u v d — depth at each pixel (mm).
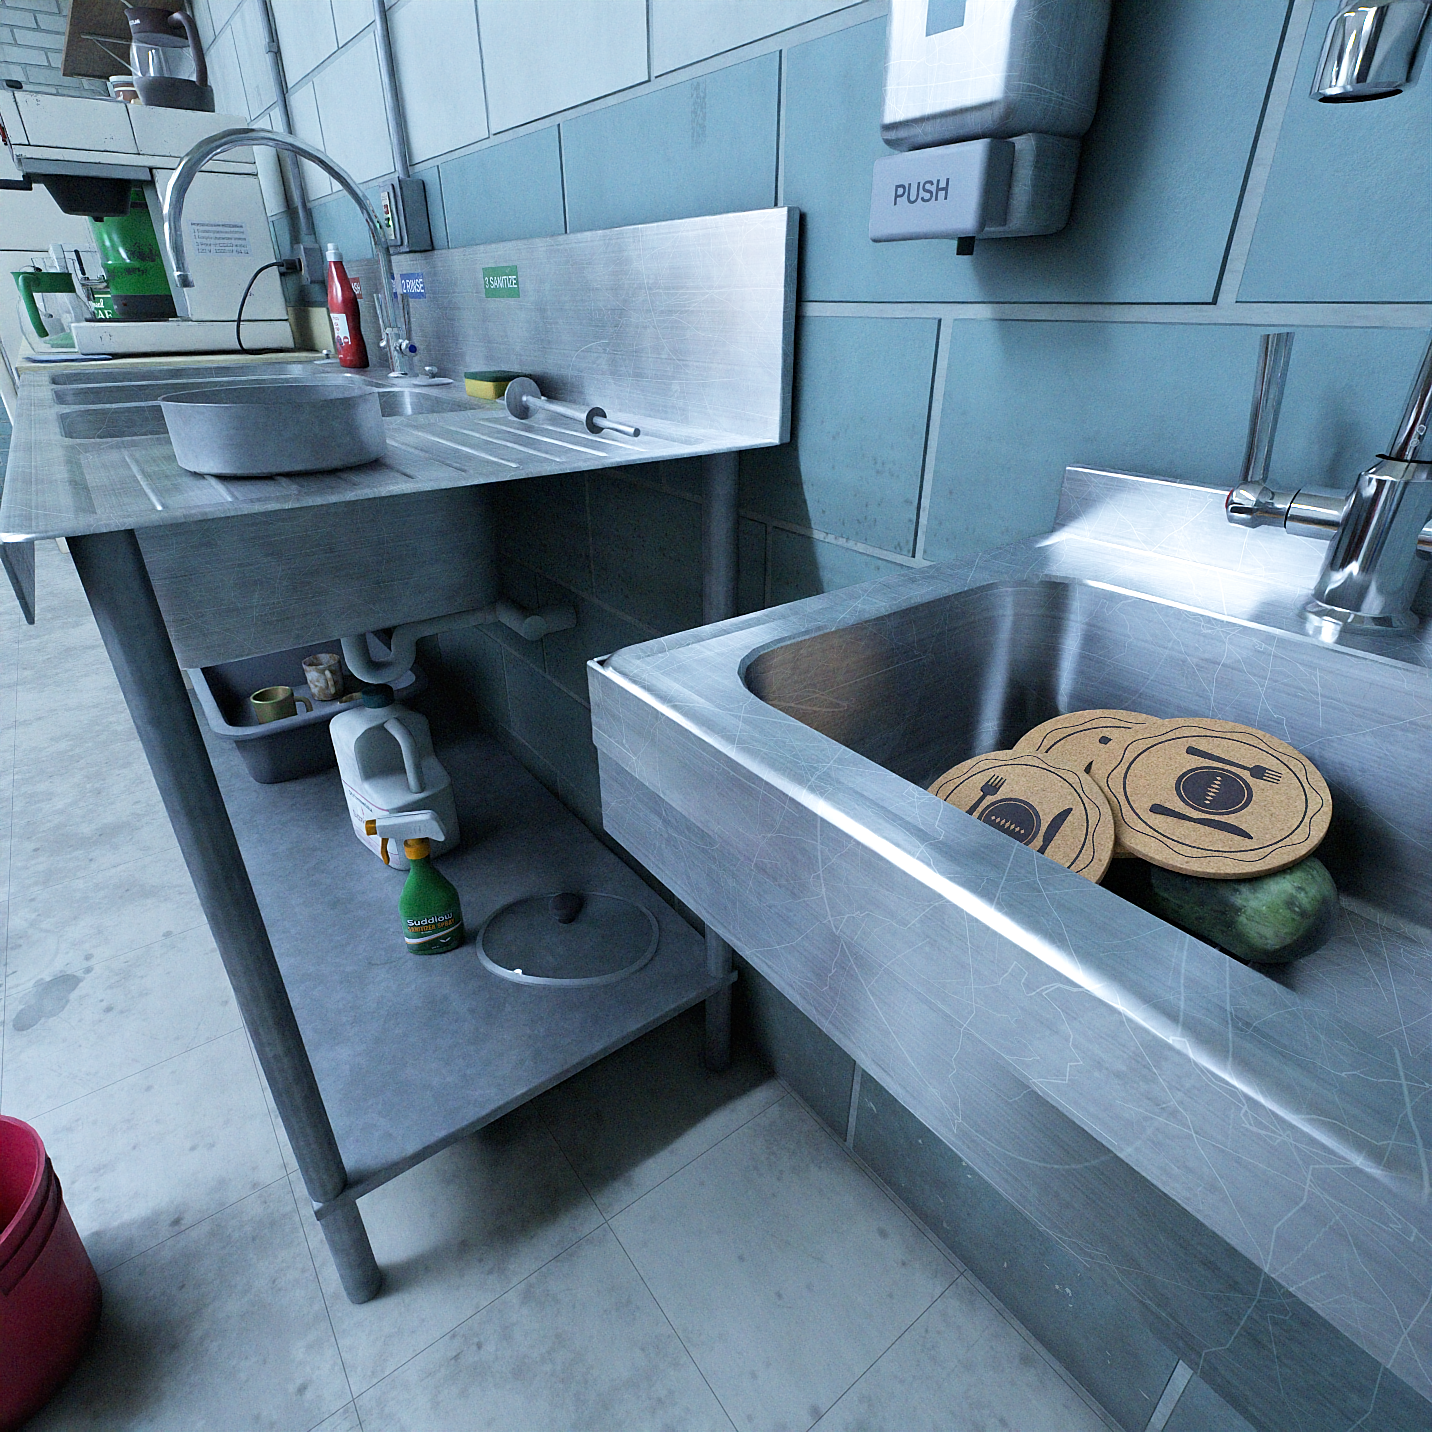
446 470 696
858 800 270
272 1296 931
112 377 1647
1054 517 603
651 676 359
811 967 303
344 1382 857
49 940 1451
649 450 781
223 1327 903
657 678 358
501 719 1756
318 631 1022
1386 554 393
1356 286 431
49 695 2353
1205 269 483
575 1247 979
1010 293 583
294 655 1925
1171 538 523
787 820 286
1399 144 403
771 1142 1100
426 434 870
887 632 449
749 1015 1213
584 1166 1070
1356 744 395
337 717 1307
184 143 1737
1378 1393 172
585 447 786
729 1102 1155
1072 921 219
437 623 1271
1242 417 489
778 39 687
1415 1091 172
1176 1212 201
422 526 1047
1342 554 407
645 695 347
